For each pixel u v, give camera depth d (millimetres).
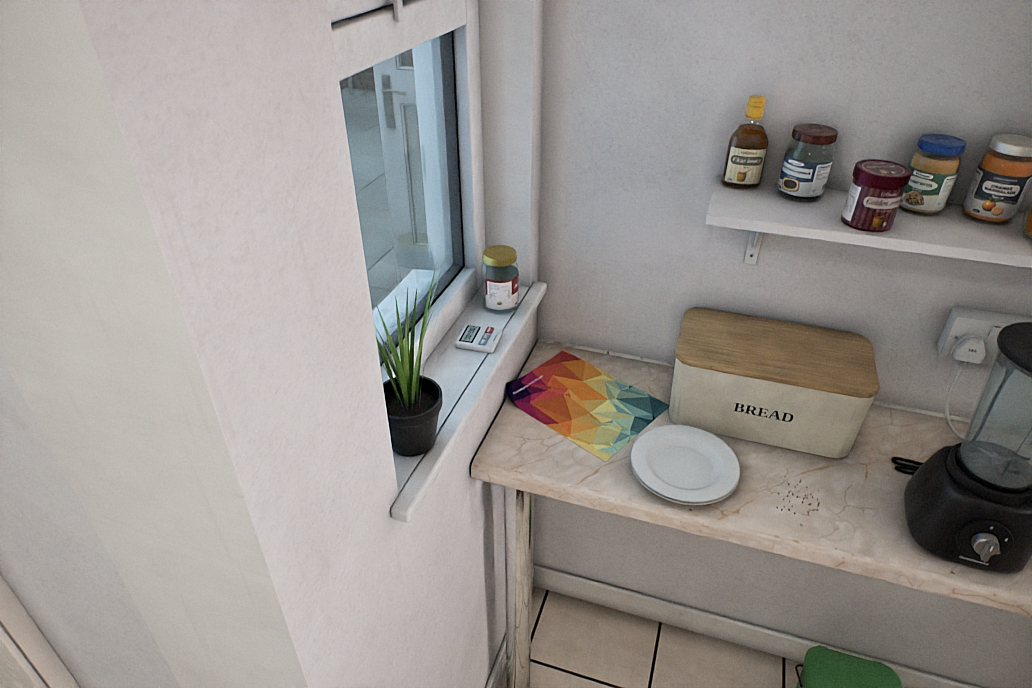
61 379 580
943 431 1288
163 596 761
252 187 528
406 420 919
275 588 667
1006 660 1623
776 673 1820
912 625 1657
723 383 1204
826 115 1098
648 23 1106
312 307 639
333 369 697
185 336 495
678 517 1119
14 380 605
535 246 1377
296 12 539
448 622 1274
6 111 428
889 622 1676
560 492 1174
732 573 1756
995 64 991
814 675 1585
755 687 1789
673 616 1907
